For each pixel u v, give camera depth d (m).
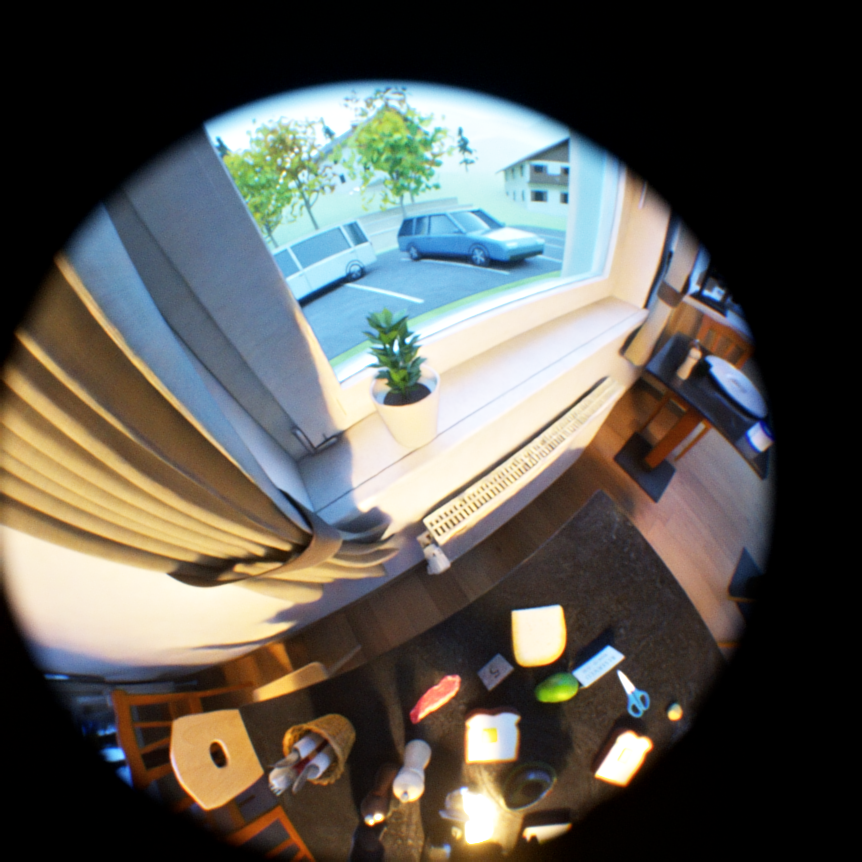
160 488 0.110
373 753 0.313
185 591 0.370
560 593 0.389
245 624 0.682
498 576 1.064
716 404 0.381
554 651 0.319
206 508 0.146
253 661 1.133
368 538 0.478
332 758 0.255
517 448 0.682
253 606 0.587
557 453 0.608
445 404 0.439
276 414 0.373
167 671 0.807
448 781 0.245
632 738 0.151
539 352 0.448
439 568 0.545
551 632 0.345
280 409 0.370
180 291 0.171
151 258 0.125
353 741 0.327
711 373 0.414
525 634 0.361
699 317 0.526
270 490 0.179
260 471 0.187
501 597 0.428
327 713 0.382
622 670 0.253
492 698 0.326
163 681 1.001
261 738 0.359
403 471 0.390
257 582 0.314
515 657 0.343
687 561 0.668
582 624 0.339
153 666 0.649
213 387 0.258
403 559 0.944
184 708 0.644
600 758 0.162
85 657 0.323
